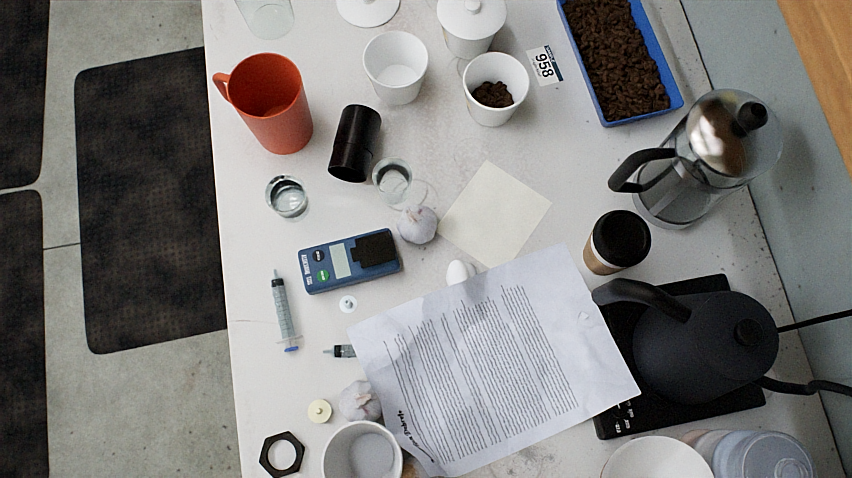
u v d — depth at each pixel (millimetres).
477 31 776
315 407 693
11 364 1574
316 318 737
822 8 285
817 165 666
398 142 807
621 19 853
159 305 1628
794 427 708
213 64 838
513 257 762
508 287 751
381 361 703
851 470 689
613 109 805
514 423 704
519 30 862
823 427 709
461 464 688
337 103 823
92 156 1752
